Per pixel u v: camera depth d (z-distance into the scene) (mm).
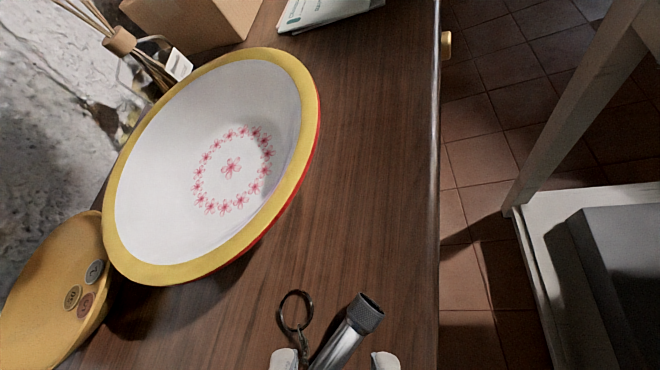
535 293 646
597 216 566
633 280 505
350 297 163
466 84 1110
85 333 205
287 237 200
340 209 192
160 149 270
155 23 359
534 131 925
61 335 246
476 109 1045
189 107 276
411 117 200
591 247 566
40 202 308
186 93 273
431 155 182
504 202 795
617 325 517
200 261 162
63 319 254
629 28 265
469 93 1087
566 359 566
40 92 308
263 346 172
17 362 227
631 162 781
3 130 282
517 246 806
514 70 1050
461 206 919
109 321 237
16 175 291
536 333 709
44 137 311
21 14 294
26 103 298
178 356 194
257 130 257
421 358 137
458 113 1069
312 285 176
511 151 929
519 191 648
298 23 298
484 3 1253
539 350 693
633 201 628
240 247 154
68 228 281
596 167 810
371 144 204
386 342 146
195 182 262
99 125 361
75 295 258
